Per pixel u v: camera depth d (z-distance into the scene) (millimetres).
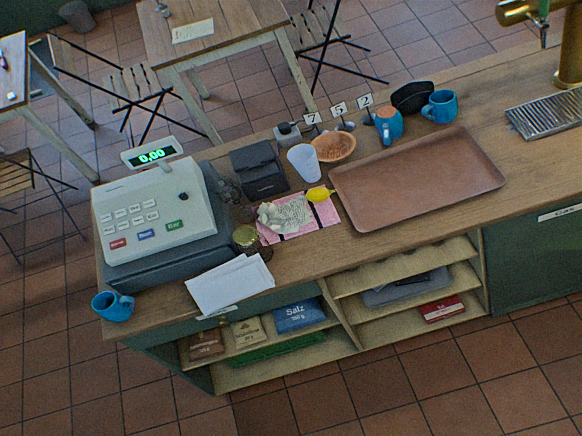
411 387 2463
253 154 1994
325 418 2476
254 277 1762
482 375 2420
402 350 2566
